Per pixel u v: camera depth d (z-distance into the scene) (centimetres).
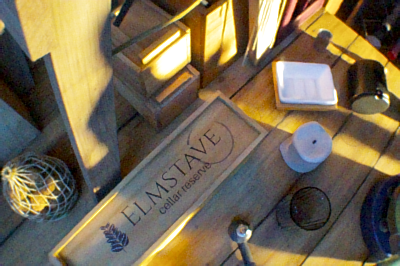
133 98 50.8
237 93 58.8
